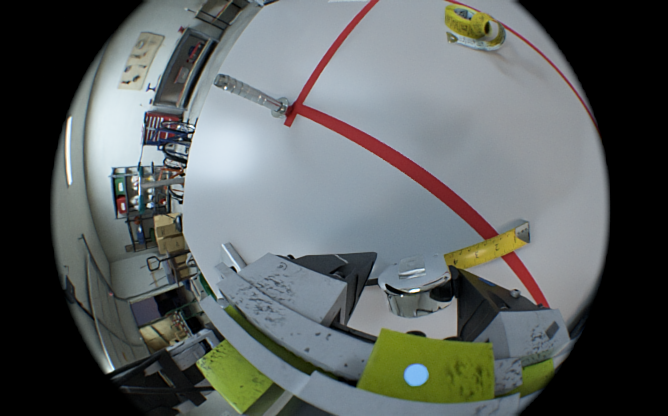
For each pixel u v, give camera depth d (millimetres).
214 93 241
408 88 102
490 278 87
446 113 93
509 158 72
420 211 113
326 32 122
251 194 196
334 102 132
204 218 285
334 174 142
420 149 107
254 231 202
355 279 70
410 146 110
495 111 71
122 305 1273
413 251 118
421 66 92
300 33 136
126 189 1912
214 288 325
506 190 78
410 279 87
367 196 131
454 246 103
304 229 163
